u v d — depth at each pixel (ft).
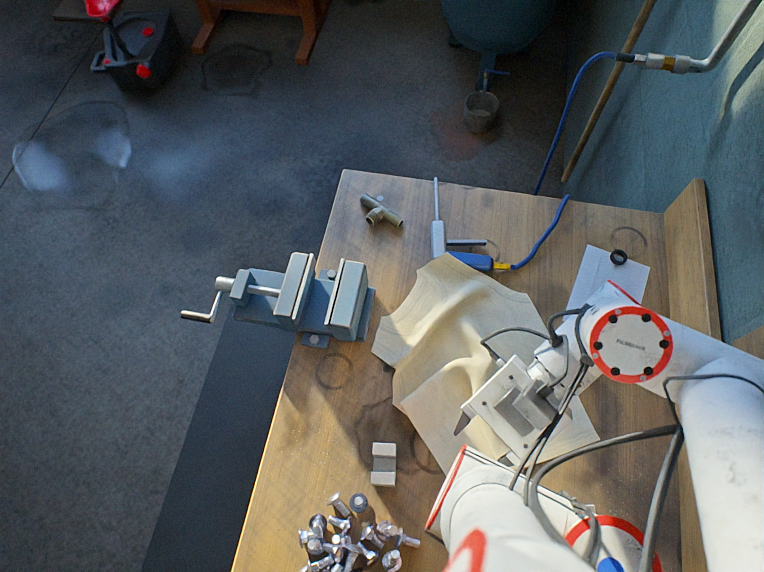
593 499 2.505
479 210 3.279
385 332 2.908
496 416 2.114
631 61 2.859
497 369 2.798
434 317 2.846
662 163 3.598
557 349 2.016
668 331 1.555
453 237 3.193
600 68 5.759
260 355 5.854
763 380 1.522
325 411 2.730
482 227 3.222
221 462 5.337
